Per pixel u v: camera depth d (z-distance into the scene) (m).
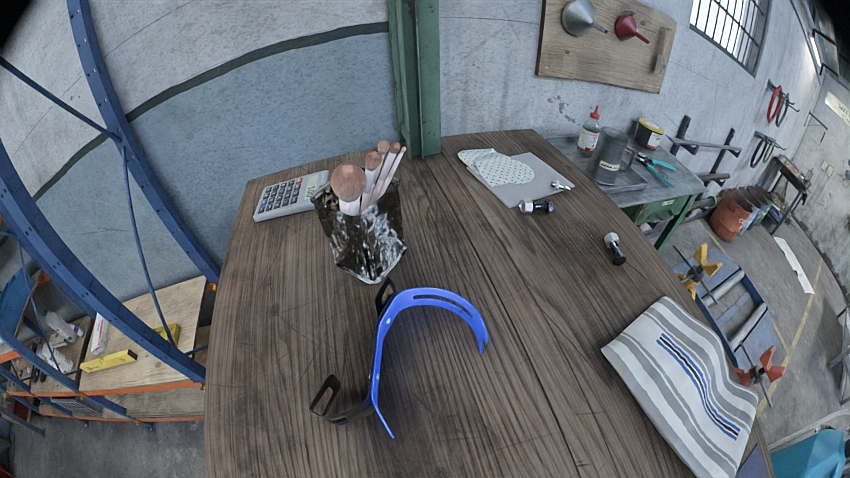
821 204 1.384
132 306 0.842
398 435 0.256
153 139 0.530
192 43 0.403
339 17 0.503
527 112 0.848
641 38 0.549
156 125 0.507
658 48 0.653
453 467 0.234
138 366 0.676
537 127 0.903
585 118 0.906
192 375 0.654
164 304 0.850
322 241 0.427
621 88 0.815
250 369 0.298
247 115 0.617
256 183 0.555
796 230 1.899
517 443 0.245
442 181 0.513
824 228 1.398
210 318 1.169
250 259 0.411
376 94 0.696
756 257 1.599
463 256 0.398
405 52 0.402
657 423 0.218
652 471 0.198
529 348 0.309
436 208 0.464
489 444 0.246
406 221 0.447
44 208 0.396
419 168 0.544
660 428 0.215
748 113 0.984
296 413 0.268
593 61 0.701
